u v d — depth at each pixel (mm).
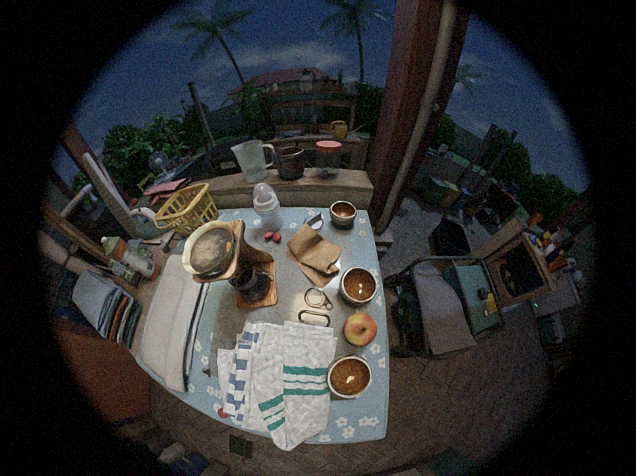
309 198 411
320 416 114
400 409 512
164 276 259
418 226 1550
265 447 338
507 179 3826
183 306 205
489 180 1414
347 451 337
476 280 534
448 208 1838
